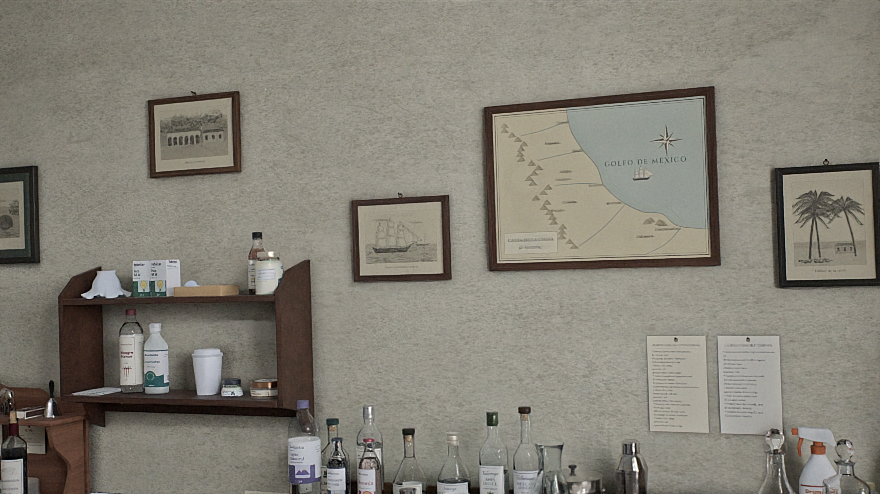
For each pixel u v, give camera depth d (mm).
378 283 2821
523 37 2669
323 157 2888
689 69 2508
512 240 2661
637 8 2557
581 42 2610
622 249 2553
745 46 2459
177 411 3049
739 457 2457
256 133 2972
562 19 2630
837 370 2376
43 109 3271
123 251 3148
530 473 2507
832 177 2371
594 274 2593
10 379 3314
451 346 2738
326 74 2887
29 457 3236
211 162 3015
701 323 2493
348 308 2855
